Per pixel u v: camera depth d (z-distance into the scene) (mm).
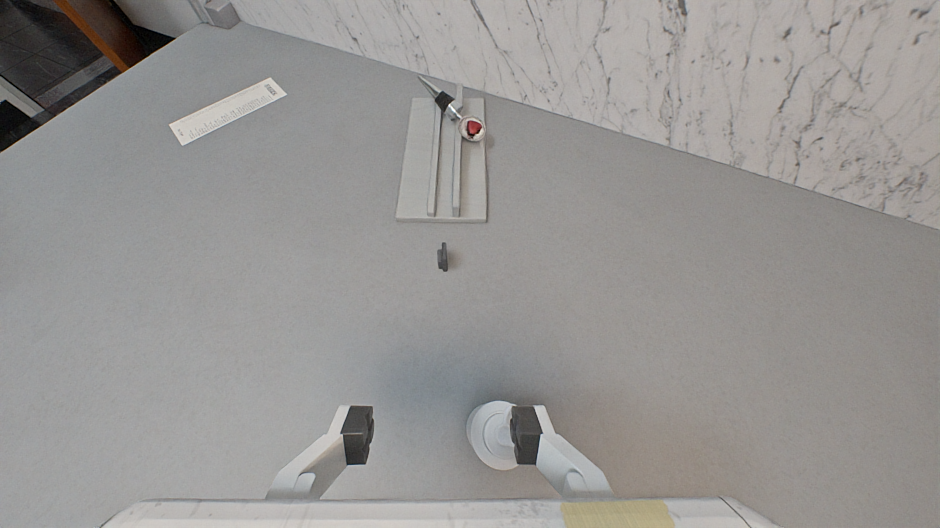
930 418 292
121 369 327
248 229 406
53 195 440
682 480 274
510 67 471
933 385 305
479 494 273
